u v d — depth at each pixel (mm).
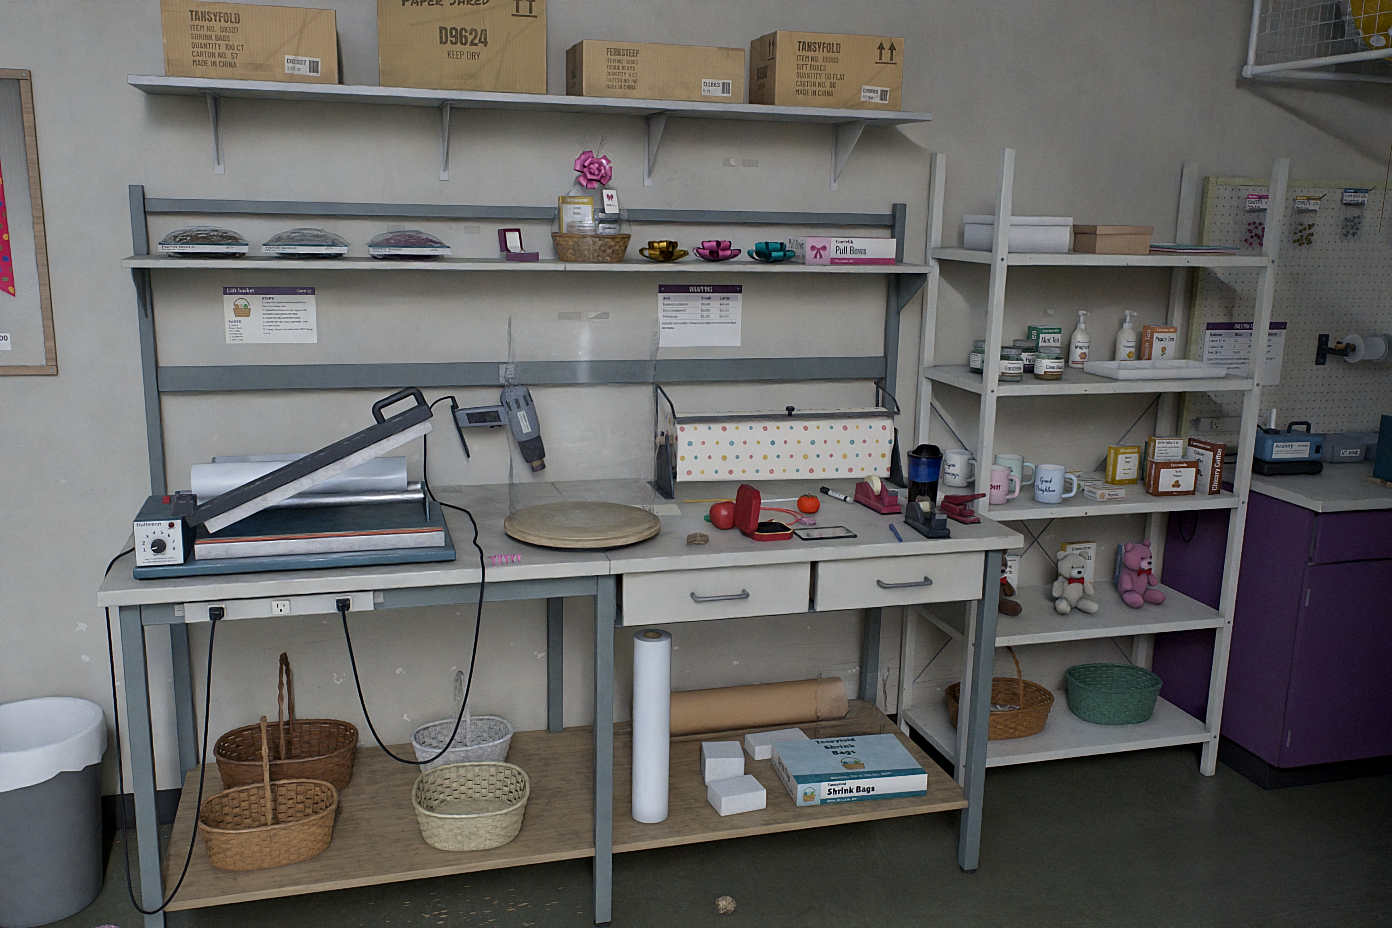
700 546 2726
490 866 2732
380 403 2486
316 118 2988
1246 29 3654
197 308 3004
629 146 3215
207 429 3070
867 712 3574
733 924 2858
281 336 3070
